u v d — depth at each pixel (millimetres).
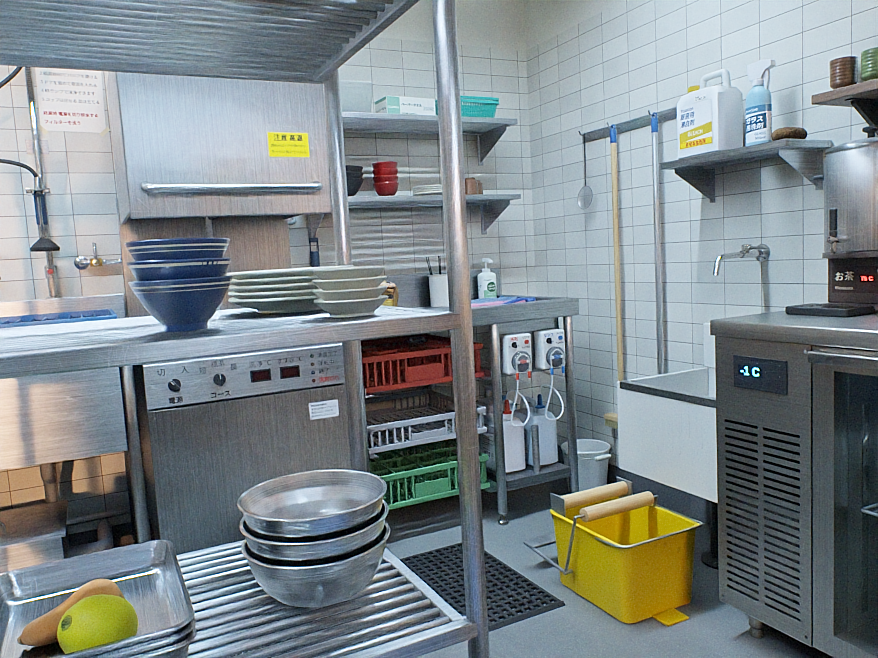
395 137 3085
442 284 3038
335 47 1053
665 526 2150
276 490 1068
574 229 3154
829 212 1741
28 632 842
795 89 2131
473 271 3237
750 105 2132
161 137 2070
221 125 2143
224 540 2243
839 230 1773
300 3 885
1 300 2469
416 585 1011
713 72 2264
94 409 2037
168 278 767
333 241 2992
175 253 764
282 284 973
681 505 2729
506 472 2785
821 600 1587
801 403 1585
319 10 897
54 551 2059
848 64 1807
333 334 789
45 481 2335
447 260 863
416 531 2710
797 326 1561
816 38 2056
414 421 2582
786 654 1773
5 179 2450
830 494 1541
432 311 884
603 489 2244
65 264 2550
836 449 1528
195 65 1101
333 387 2371
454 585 2224
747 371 1704
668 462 2167
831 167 1783
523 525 2708
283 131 2228
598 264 3030
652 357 2791
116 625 786
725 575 1834
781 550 1672
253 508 1021
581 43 2988
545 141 3283
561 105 3150
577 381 3244
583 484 2976
